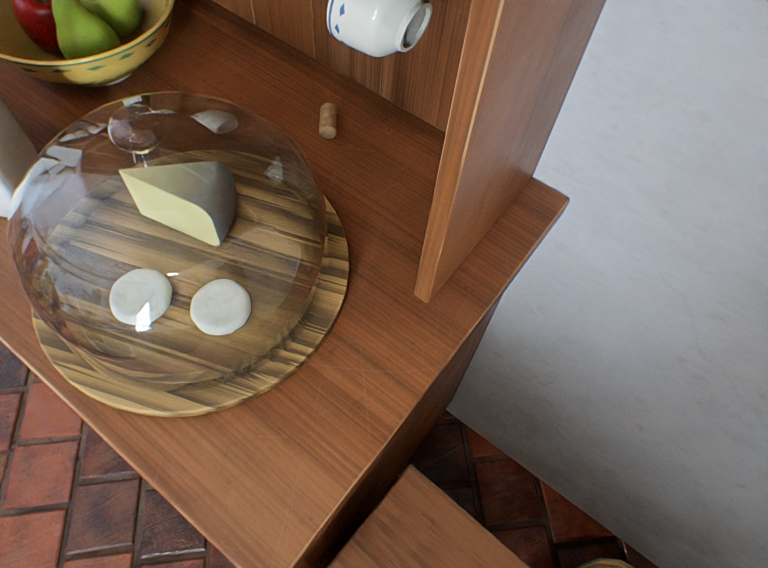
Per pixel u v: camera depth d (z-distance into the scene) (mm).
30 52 726
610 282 744
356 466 503
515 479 1379
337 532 869
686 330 716
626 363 843
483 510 1338
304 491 490
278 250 592
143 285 544
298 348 540
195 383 516
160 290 541
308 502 485
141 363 518
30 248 605
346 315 583
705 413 806
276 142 707
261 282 571
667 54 498
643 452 987
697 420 829
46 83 740
